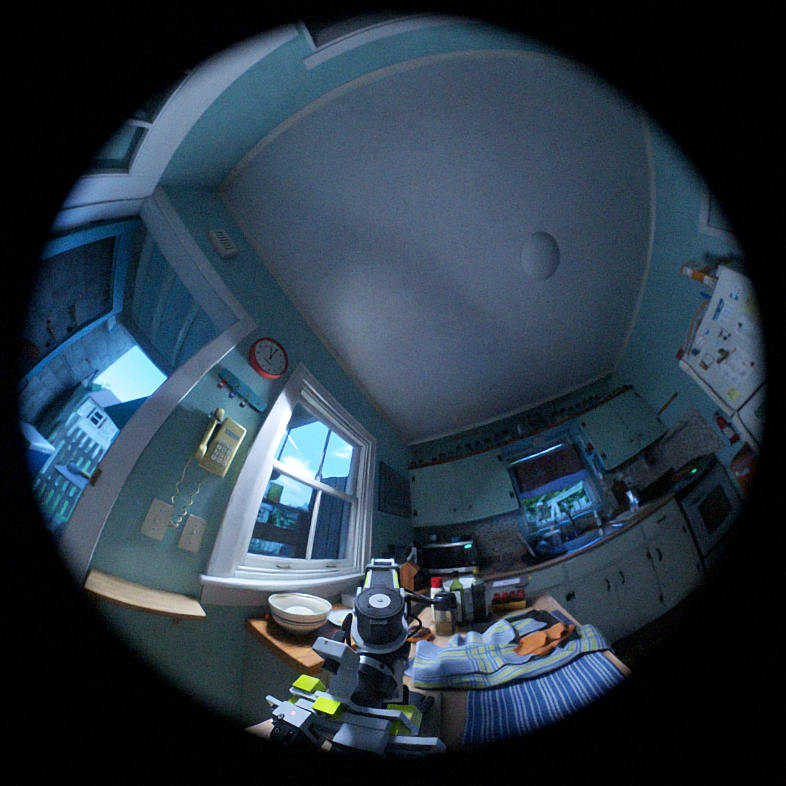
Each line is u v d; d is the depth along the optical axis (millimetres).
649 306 684
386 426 1985
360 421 1496
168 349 1170
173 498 243
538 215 655
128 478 142
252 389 667
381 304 1174
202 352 461
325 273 1009
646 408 925
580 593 372
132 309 675
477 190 632
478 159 494
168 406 311
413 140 454
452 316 1225
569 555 616
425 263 978
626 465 959
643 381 982
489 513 1390
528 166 449
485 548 1328
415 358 1491
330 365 1343
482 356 1463
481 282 1036
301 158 484
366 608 109
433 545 1319
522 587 642
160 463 246
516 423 2171
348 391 1477
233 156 315
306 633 219
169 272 623
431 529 1739
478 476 1709
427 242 885
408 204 730
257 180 517
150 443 235
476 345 1389
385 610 108
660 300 530
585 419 1407
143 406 233
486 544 1355
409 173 599
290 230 788
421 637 257
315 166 535
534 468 1575
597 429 1253
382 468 1520
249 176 483
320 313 1205
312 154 479
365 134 425
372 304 1173
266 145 367
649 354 837
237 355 628
